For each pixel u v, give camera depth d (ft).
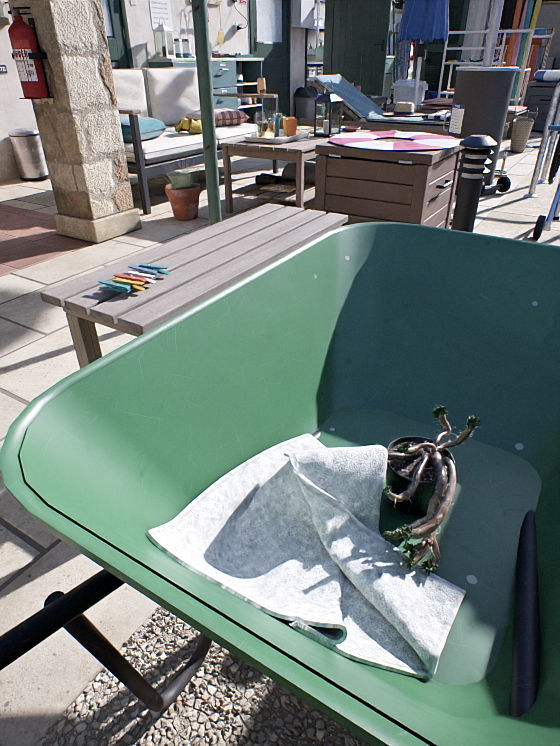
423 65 36.576
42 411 1.566
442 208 8.433
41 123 8.307
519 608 1.732
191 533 1.935
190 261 3.777
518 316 2.780
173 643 2.825
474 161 5.467
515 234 9.242
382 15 23.984
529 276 2.829
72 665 2.715
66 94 7.707
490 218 10.161
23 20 7.476
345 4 24.609
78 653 2.770
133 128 9.657
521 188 12.471
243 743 2.408
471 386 2.751
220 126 13.009
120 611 2.983
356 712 0.832
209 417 2.161
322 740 2.417
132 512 1.716
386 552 1.962
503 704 1.477
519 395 2.646
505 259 2.912
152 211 10.772
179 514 1.946
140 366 1.902
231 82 18.597
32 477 1.350
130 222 9.377
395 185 7.453
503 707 1.466
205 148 5.742
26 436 1.464
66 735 2.438
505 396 2.669
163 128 11.195
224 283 3.410
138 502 1.788
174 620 2.942
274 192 10.351
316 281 2.891
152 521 1.794
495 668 1.636
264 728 2.462
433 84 36.924
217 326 2.238
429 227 3.175
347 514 2.018
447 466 2.141
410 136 8.321
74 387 1.688
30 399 4.849
